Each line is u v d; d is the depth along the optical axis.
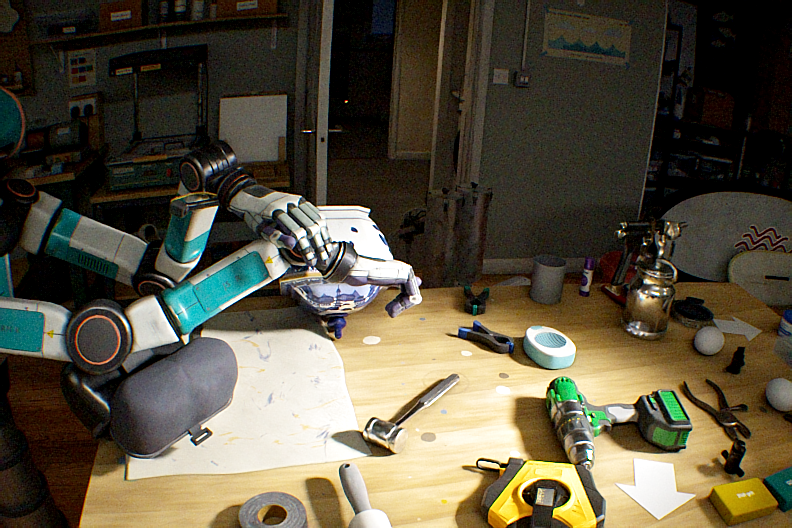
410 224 2.837
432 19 5.555
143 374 0.797
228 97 2.774
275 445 0.937
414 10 5.464
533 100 3.276
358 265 0.909
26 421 2.176
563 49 3.146
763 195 2.792
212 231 3.217
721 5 4.841
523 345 1.245
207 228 0.988
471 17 3.769
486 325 1.329
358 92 8.375
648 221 1.225
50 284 2.581
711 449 1.000
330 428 0.985
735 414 1.097
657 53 3.264
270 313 1.305
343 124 7.967
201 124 2.777
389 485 0.884
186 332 0.809
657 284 1.271
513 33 3.043
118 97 2.682
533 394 1.114
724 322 1.445
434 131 4.887
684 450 0.995
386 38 8.181
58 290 2.626
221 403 0.907
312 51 2.628
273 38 2.723
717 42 5.045
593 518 0.785
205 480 0.853
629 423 1.055
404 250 4.006
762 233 2.893
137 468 0.852
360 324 1.293
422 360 1.187
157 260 1.026
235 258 0.823
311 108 2.617
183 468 0.866
